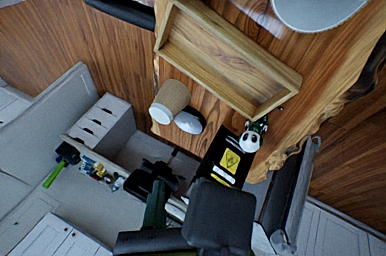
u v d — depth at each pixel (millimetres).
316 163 1820
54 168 2677
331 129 1488
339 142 1539
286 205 1110
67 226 2017
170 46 547
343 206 2100
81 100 2589
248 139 534
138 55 1863
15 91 4374
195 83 630
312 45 404
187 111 710
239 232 80
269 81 494
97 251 1938
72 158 2303
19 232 2302
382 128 1317
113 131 2471
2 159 2002
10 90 4375
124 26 1686
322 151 1684
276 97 493
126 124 2688
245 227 81
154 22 635
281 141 643
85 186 2603
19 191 2353
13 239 2274
